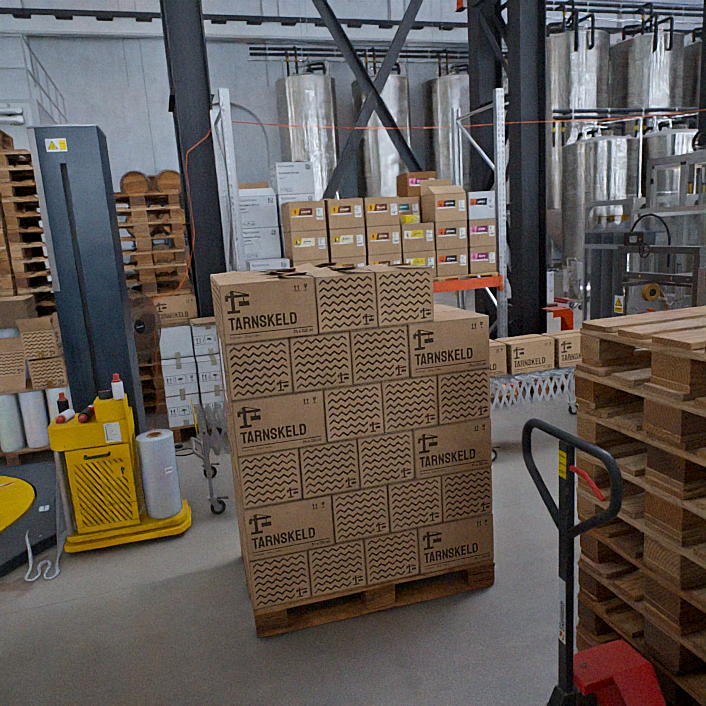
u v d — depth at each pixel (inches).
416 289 106.61
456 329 109.82
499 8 305.98
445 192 230.82
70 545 143.51
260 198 223.02
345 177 734.86
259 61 637.21
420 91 738.70
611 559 86.59
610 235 330.03
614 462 59.32
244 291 98.74
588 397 82.03
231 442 120.02
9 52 612.59
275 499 106.62
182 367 216.37
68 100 635.06
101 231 144.39
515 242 295.08
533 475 72.57
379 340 106.51
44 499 171.06
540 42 278.27
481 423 114.59
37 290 237.86
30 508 167.38
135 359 164.31
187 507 157.09
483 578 120.90
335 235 220.45
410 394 109.89
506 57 685.25
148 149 665.54
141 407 165.07
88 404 150.59
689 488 69.00
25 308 210.72
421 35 713.50
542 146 286.31
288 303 100.99
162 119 659.86
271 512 106.69
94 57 643.89
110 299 147.57
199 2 231.79
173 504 149.10
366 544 112.83
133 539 146.32
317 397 105.18
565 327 295.72
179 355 225.57
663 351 69.16
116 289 147.52
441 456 113.61
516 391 249.25
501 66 310.80
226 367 104.51
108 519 144.52
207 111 243.24
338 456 108.31
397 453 111.28
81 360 148.36
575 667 72.52
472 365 111.93
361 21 686.01
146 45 643.09
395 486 112.32
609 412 80.01
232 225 209.37
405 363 108.54
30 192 267.56
